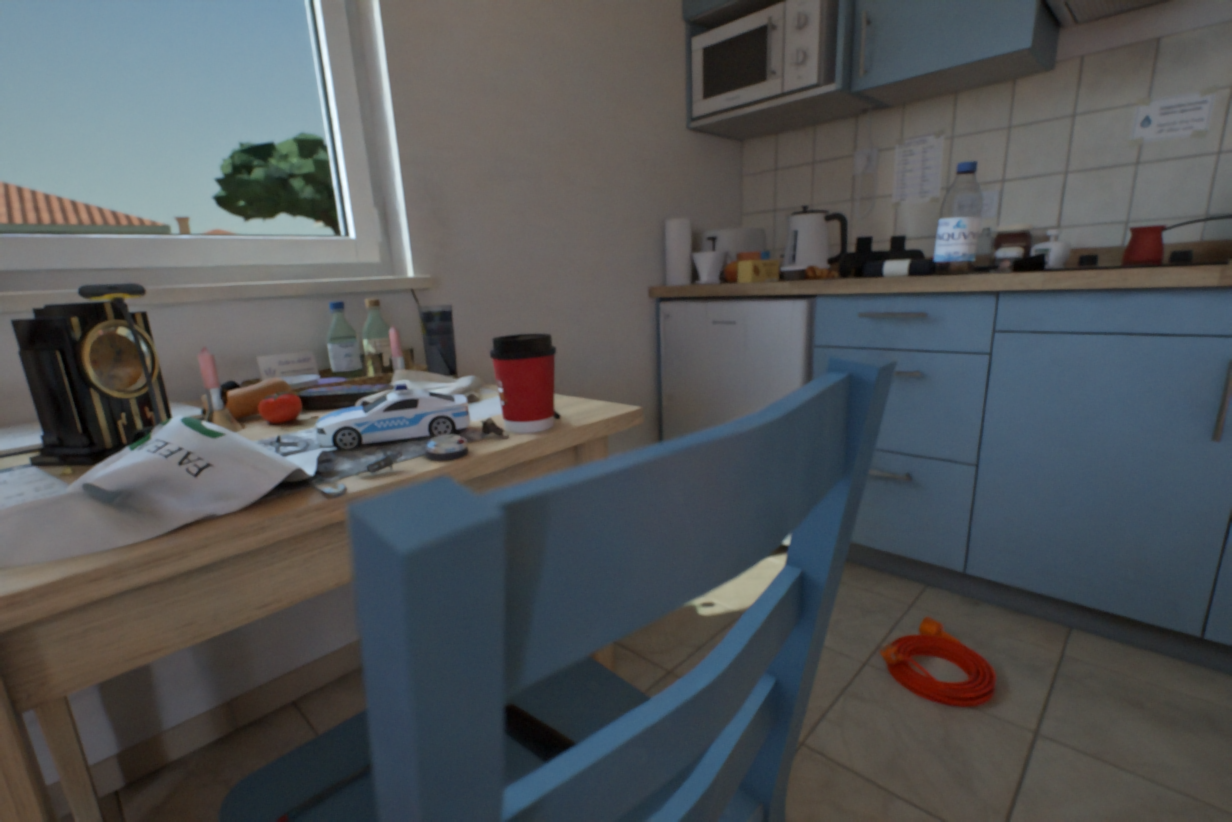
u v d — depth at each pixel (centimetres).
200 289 111.5
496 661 19.3
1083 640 143.8
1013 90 173.4
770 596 42.1
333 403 97.5
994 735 116.9
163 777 117.8
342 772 59.8
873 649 144.8
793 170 224.0
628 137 190.5
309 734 127.1
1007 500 147.0
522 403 74.3
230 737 127.5
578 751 29.3
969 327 144.7
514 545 20.2
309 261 134.5
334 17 130.9
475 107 150.1
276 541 52.6
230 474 52.4
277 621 133.3
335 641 143.9
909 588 170.7
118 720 114.5
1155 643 137.5
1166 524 126.7
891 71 166.8
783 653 48.6
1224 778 104.7
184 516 51.9
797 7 175.4
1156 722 117.8
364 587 17.9
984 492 150.3
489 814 21.7
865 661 140.8
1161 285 116.5
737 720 45.2
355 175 139.0
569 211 177.3
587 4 170.9
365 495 57.9
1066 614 148.8
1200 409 119.2
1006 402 142.6
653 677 139.1
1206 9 144.1
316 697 138.7
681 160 211.1
